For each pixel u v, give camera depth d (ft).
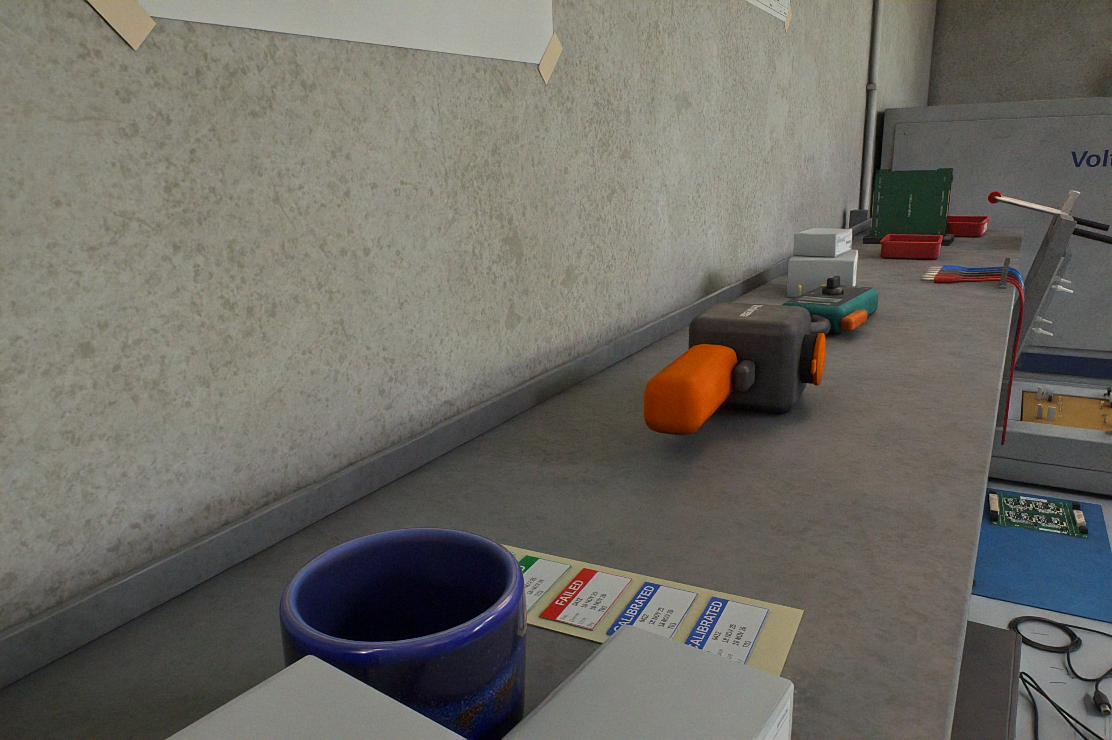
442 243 1.997
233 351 1.494
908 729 0.891
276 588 1.226
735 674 0.813
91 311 1.257
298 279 1.610
